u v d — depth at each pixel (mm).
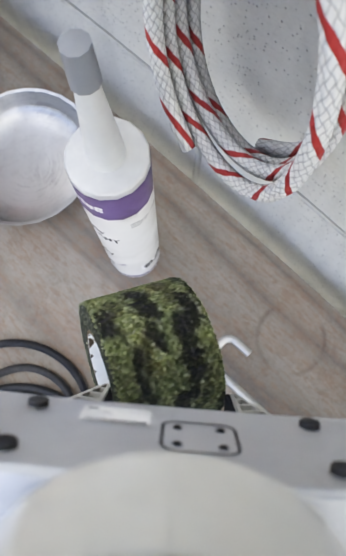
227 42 311
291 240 485
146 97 479
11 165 482
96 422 125
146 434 120
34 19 538
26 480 96
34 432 115
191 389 196
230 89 353
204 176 529
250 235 476
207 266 470
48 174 480
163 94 289
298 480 101
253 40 290
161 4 232
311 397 444
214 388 201
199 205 483
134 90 488
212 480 71
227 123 329
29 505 74
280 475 103
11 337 455
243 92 344
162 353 192
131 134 264
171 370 192
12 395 139
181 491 67
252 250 473
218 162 319
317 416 440
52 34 534
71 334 456
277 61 289
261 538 59
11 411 126
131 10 368
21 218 464
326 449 119
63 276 467
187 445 115
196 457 78
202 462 77
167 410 139
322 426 135
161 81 281
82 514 63
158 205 482
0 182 478
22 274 468
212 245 474
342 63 154
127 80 481
